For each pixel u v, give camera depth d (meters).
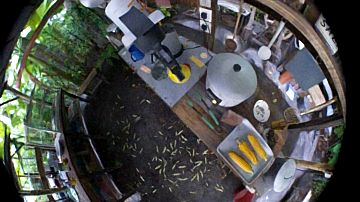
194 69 0.624
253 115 0.462
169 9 1.975
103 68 2.087
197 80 0.600
